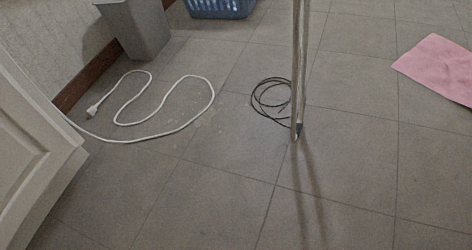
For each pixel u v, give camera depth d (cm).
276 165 70.8
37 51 82.0
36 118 55.1
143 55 108.8
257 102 86.7
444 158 64.5
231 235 60.9
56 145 61.4
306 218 60.9
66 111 97.3
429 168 63.6
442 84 79.5
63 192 75.0
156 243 62.0
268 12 122.8
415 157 66.1
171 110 90.1
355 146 71.0
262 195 66.1
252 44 107.9
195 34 119.5
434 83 80.1
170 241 61.9
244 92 90.6
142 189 72.1
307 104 83.0
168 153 78.6
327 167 68.3
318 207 62.1
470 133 67.7
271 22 116.7
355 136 73.0
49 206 71.0
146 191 71.5
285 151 73.2
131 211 68.3
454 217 55.0
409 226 55.9
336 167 67.9
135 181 74.0
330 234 57.8
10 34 71.4
